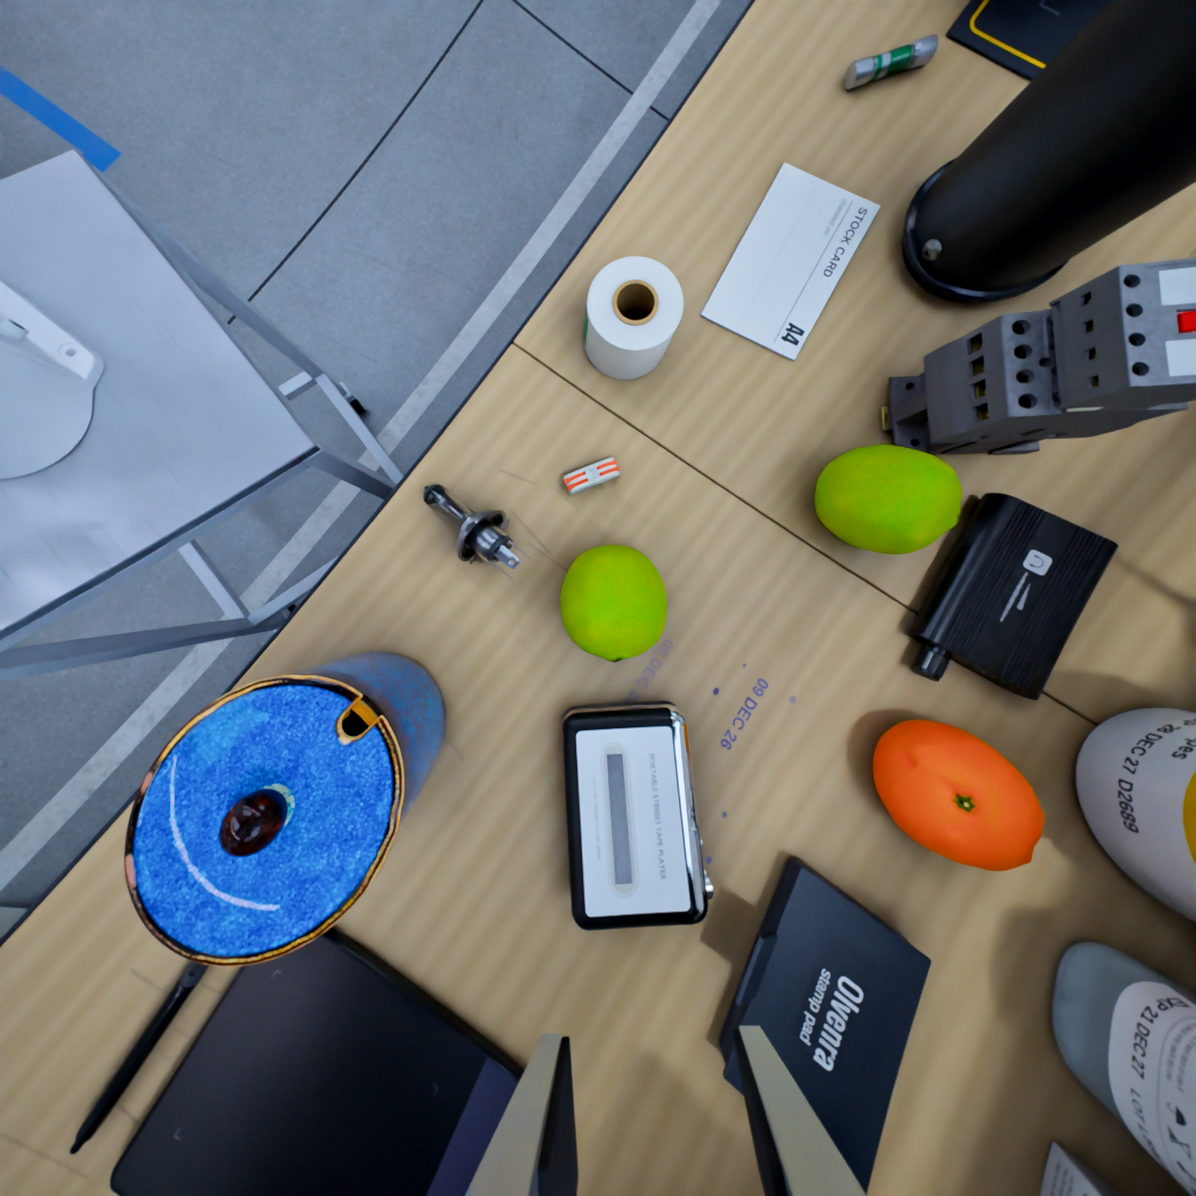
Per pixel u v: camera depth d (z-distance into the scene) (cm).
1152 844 30.8
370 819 22.6
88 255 57.7
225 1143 30.4
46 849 111.4
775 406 37.3
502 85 136.9
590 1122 31.4
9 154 130.2
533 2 139.8
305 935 22.2
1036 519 34.6
